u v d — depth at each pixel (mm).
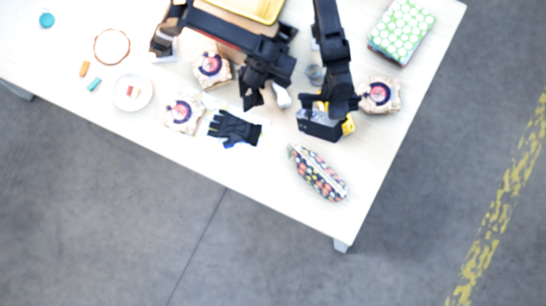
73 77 2478
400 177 3163
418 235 3117
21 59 2498
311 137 2396
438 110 3203
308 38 2454
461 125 3186
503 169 3144
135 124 2437
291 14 2471
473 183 3141
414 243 3112
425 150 3177
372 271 3102
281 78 2241
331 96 2011
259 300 3109
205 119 2425
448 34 2429
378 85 2363
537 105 3182
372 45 2382
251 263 3137
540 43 3228
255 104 2208
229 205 3185
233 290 3122
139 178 3228
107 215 3208
